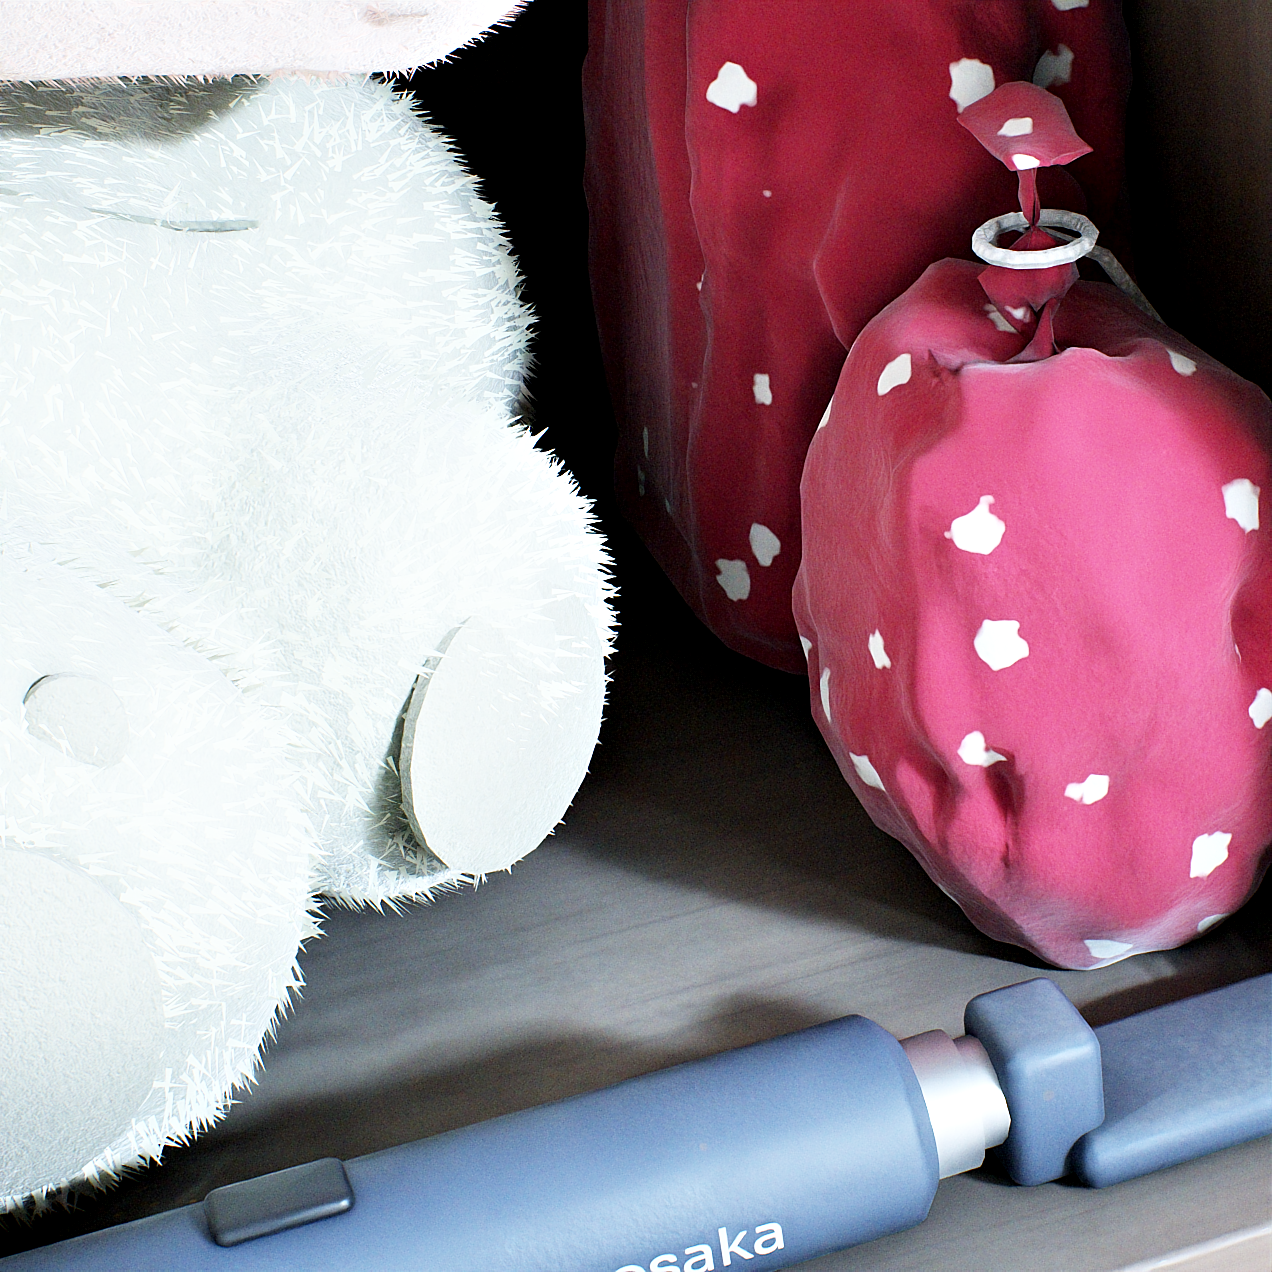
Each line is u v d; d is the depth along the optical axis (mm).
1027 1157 399
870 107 463
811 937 462
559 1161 378
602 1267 376
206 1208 373
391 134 491
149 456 429
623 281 529
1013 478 404
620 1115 384
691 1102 385
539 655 437
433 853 434
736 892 475
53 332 419
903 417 418
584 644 445
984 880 431
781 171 469
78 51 383
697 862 483
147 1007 388
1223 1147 404
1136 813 423
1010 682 414
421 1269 370
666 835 491
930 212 460
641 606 561
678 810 498
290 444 433
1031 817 423
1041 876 426
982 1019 402
